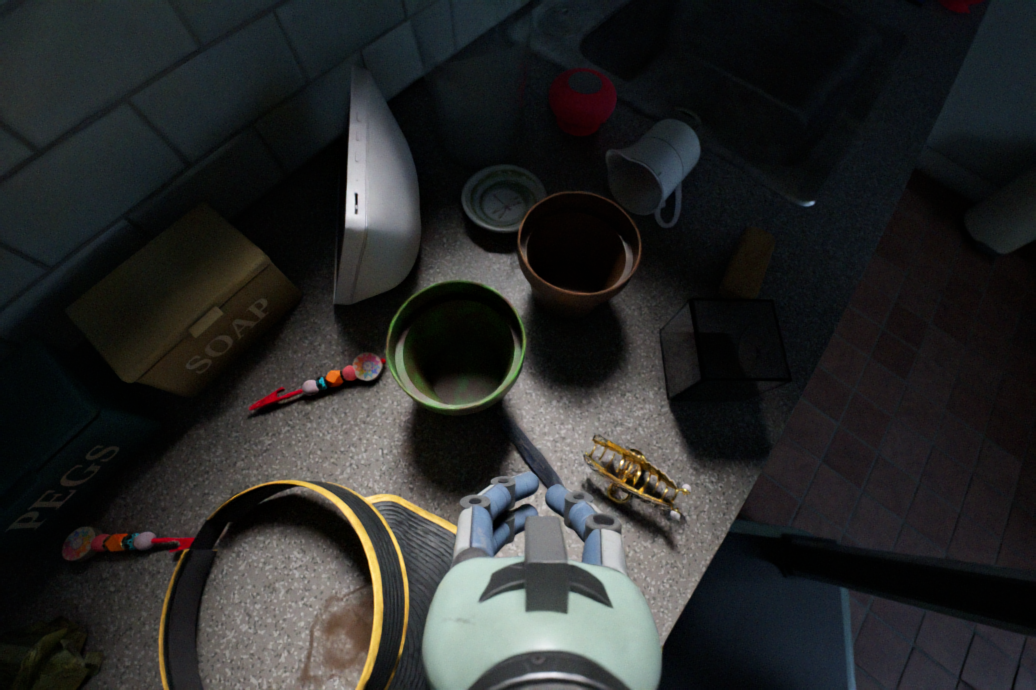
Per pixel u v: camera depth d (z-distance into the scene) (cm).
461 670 12.2
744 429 38.6
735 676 84.2
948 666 106.9
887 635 109.6
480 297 34.9
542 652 11.3
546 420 38.3
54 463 29.5
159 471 35.4
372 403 38.4
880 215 48.7
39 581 31.8
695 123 52.8
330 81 43.8
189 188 38.7
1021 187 141.0
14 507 28.8
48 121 27.6
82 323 31.9
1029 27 124.2
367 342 40.5
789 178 49.9
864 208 49.0
